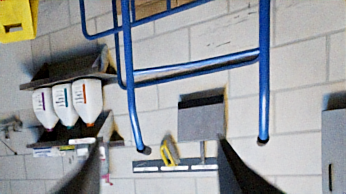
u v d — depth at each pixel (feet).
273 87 5.740
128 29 3.401
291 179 5.769
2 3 6.053
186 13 6.366
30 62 8.657
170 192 6.998
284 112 5.699
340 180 5.112
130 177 7.491
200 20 6.248
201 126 6.191
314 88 5.446
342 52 5.219
